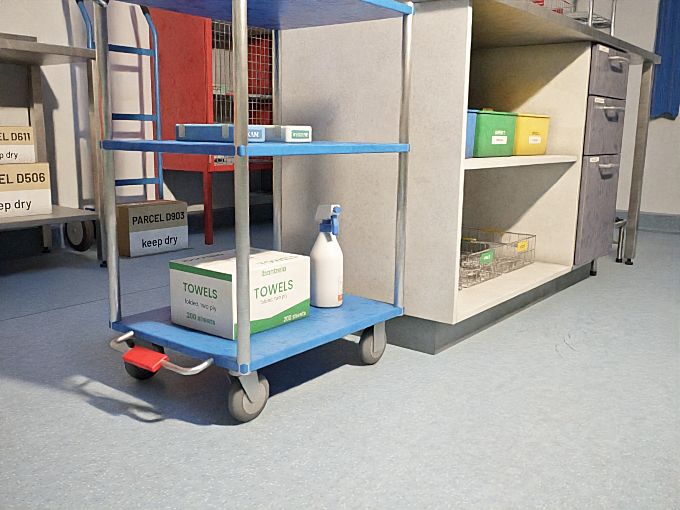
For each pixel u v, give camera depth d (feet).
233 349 4.180
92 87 8.304
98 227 8.665
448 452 3.849
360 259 5.776
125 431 4.047
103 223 8.652
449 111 5.041
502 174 7.800
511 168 7.720
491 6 5.186
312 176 5.987
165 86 10.725
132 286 7.750
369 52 5.419
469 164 5.225
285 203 6.243
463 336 5.910
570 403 4.580
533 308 7.066
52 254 9.609
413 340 5.625
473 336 6.057
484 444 3.955
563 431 4.146
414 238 5.398
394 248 5.535
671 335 6.187
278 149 3.910
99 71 4.413
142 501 3.291
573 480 3.560
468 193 8.111
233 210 12.793
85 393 4.614
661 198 12.905
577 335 6.139
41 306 6.825
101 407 4.388
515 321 6.564
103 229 8.663
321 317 4.930
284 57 5.998
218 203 12.475
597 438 4.058
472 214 8.116
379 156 5.500
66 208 9.073
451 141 5.066
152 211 9.619
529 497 3.386
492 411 4.427
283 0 4.381
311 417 4.288
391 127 5.387
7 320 6.314
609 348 5.779
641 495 3.422
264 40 10.942
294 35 5.889
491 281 6.594
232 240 11.081
